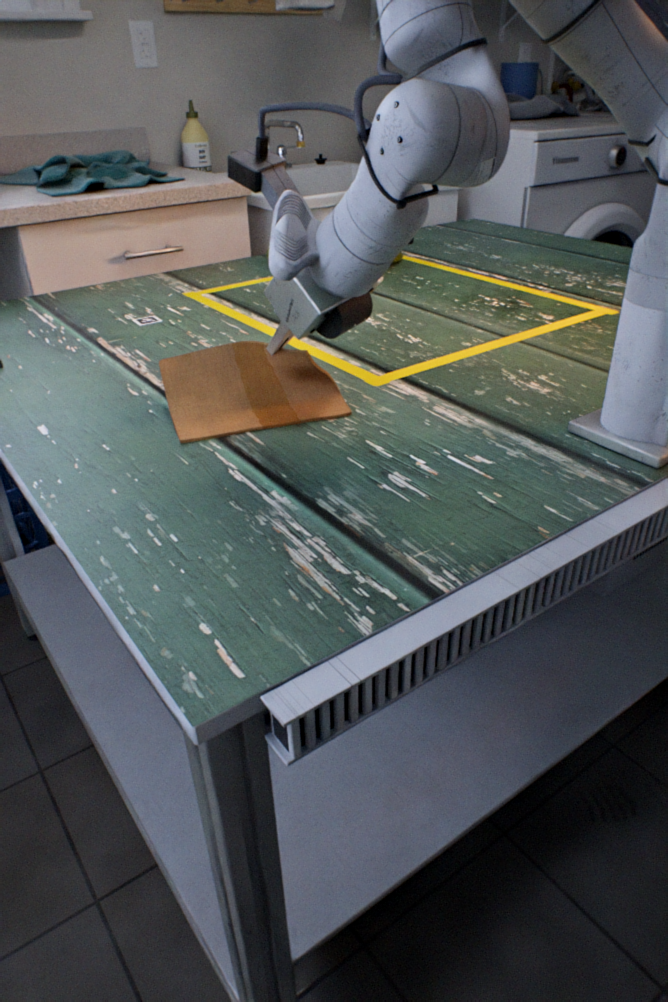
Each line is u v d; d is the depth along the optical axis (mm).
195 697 472
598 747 1335
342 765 1037
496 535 627
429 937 1048
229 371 870
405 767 1031
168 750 1066
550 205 1925
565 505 667
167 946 1044
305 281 665
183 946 1044
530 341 1066
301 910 857
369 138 543
